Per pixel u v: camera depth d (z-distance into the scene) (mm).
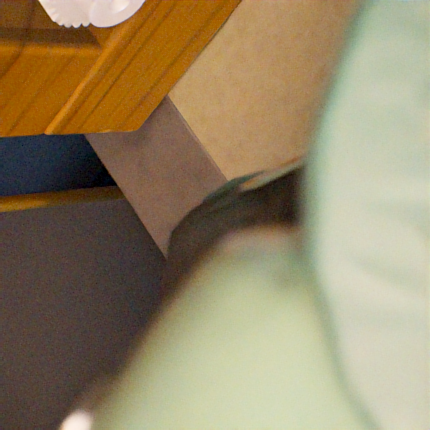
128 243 478
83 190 480
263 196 65
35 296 428
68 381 410
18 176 2483
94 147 463
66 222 464
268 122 414
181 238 68
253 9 414
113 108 412
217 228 66
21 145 2391
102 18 331
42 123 394
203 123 432
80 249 458
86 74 386
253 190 66
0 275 424
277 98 411
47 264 442
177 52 406
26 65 363
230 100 424
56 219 462
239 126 422
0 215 444
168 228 444
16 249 438
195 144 433
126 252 473
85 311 438
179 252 68
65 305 434
